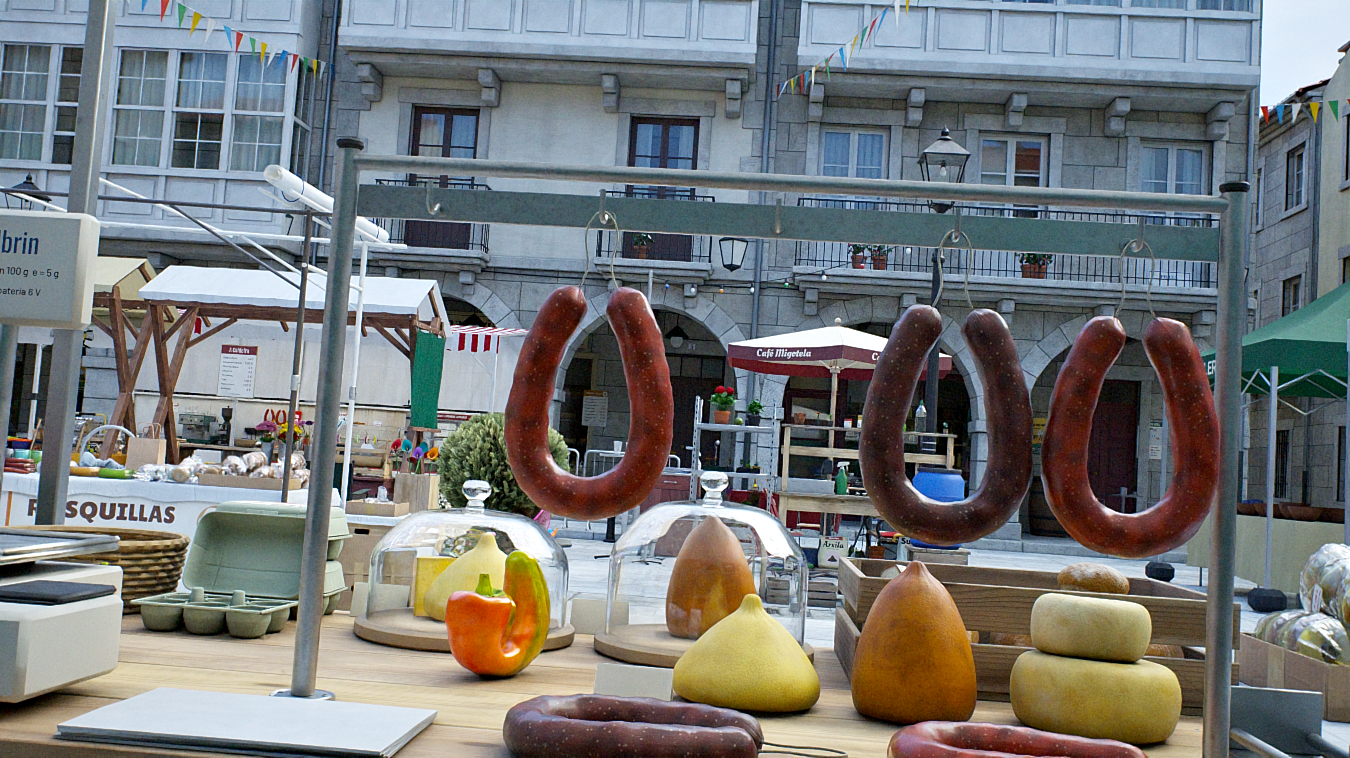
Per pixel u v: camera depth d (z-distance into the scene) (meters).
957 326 18.216
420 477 10.519
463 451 8.309
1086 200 1.093
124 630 1.422
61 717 0.988
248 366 13.893
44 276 1.304
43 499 1.783
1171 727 1.152
